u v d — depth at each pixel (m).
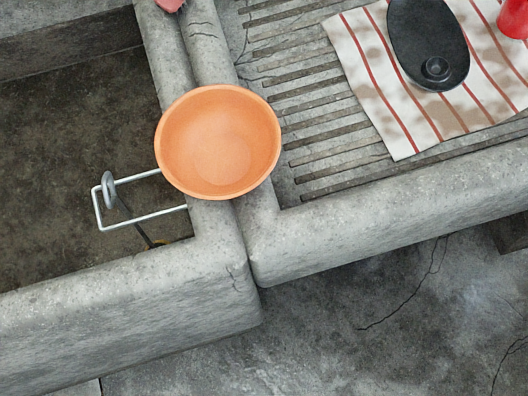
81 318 0.917
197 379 1.681
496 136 1.077
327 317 1.717
